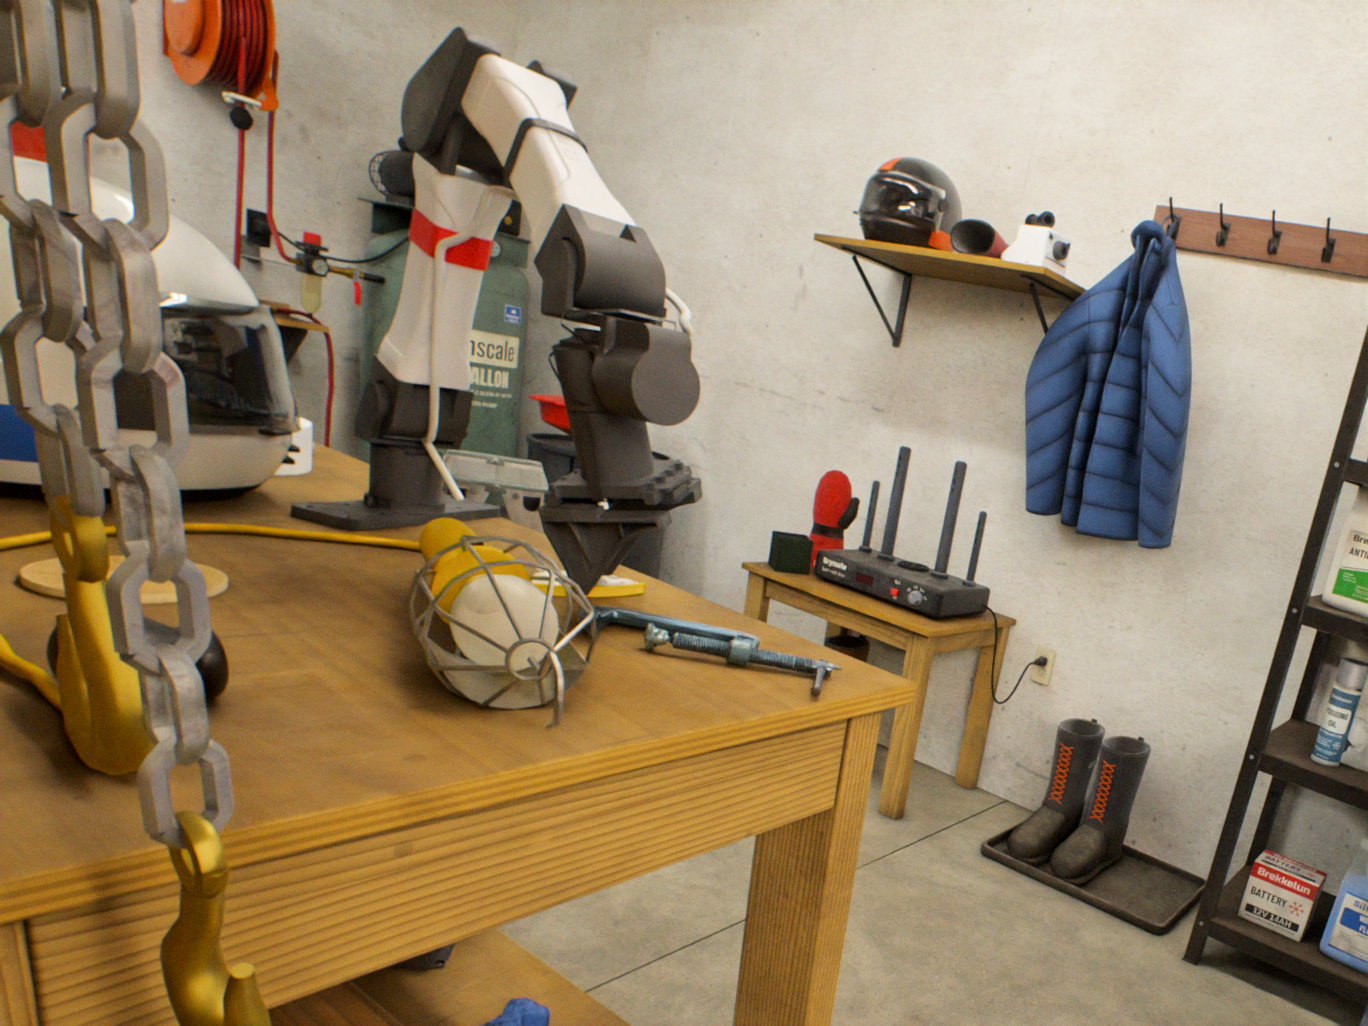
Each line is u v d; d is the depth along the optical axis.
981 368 2.666
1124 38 2.332
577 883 0.540
